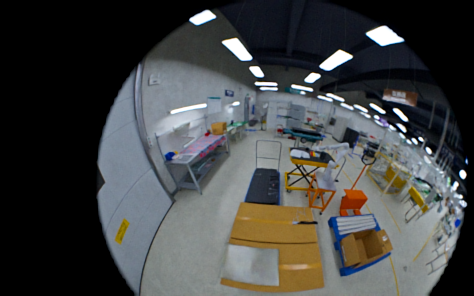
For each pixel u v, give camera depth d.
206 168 2.188
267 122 5.704
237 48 0.909
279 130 6.114
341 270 0.991
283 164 3.055
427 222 1.379
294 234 1.146
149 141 0.770
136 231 0.433
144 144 0.636
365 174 3.205
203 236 1.201
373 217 1.653
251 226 1.160
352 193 1.732
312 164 1.730
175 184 1.637
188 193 1.748
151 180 0.891
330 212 1.878
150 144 0.808
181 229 1.151
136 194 0.562
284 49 2.837
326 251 1.284
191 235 1.145
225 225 1.435
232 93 3.374
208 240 1.179
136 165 0.560
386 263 0.934
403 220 1.668
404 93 0.581
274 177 2.046
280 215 1.336
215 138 2.181
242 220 1.201
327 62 1.306
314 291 0.827
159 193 1.081
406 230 1.392
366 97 6.057
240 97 4.309
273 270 0.803
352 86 3.142
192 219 1.354
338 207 1.992
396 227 1.524
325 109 7.648
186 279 0.621
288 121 5.711
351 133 5.131
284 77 5.988
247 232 1.092
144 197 0.728
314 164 1.729
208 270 0.852
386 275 0.751
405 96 0.593
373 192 2.543
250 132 5.554
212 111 2.533
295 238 1.106
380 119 4.354
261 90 6.700
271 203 1.565
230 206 1.729
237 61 2.511
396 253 1.017
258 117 8.258
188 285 0.568
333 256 1.215
